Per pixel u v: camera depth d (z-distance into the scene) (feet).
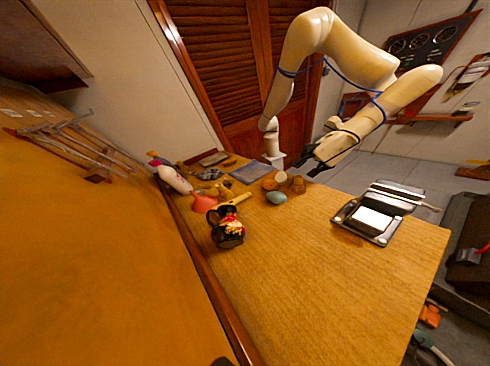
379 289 0.818
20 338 0.245
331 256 1.009
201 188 2.119
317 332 0.733
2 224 0.349
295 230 1.234
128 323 0.387
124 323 0.380
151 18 1.685
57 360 0.256
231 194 1.763
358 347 0.669
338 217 1.198
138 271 0.553
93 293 0.380
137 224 0.814
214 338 0.578
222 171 2.429
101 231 0.570
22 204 0.422
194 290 0.731
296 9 2.850
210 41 2.346
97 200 0.708
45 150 0.708
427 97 3.936
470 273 2.123
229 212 1.331
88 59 1.583
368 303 0.781
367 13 3.651
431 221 3.295
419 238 0.988
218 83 2.804
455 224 3.053
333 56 1.138
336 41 1.060
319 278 0.919
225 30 2.374
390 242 1.005
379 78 0.977
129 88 1.907
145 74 1.923
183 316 0.547
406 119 4.560
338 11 3.210
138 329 0.394
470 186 3.823
